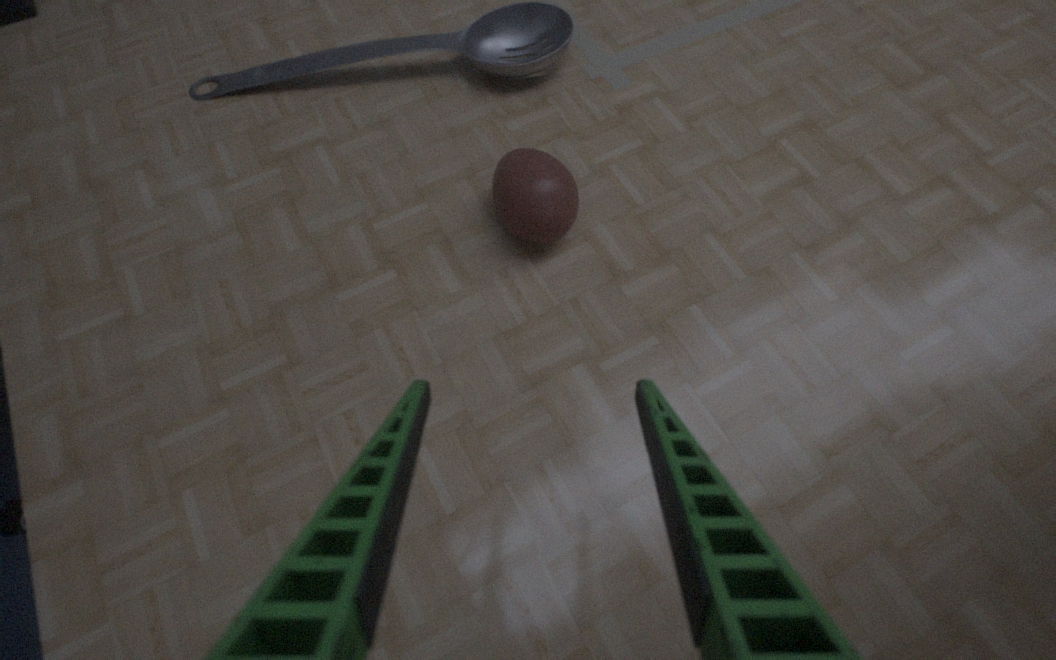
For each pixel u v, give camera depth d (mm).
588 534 318
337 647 97
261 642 105
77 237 411
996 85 471
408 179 432
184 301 387
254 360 367
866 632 295
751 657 94
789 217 413
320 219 416
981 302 381
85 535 320
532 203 356
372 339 373
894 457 336
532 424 346
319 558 113
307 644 106
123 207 423
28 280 396
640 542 316
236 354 369
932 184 426
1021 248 400
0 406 1232
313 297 387
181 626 300
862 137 447
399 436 151
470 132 453
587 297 385
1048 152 438
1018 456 335
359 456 143
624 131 452
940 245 401
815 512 322
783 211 416
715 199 421
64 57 497
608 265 397
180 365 366
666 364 363
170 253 404
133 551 316
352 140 451
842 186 426
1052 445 338
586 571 310
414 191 427
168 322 380
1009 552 312
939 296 383
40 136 456
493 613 301
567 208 363
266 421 349
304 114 464
